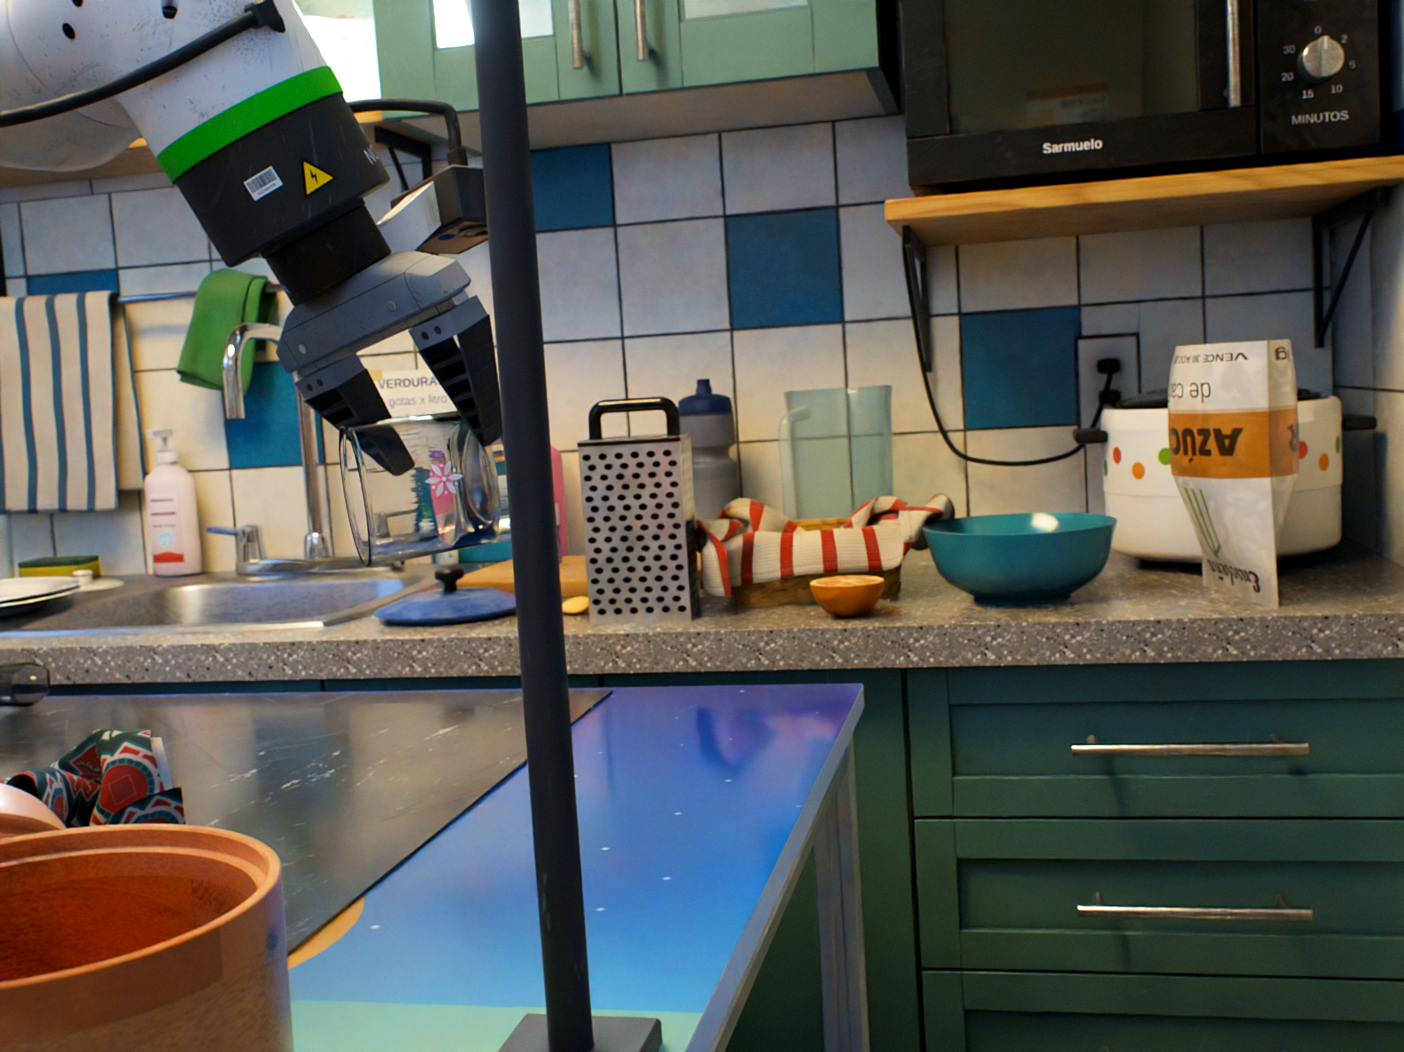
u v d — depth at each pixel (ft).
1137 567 5.374
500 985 2.248
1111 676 4.457
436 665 4.813
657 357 6.546
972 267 6.223
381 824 3.110
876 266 6.305
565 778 1.881
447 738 3.850
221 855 1.712
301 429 6.651
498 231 1.811
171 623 6.603
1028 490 6.272
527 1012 2.145
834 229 6.326
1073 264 6.137
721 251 6.436
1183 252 6.043
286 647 4.918
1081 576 4.624
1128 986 4.545
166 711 4.426
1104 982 4.559
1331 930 4.427
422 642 4.814
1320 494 5.041
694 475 6.132
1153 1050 4.576
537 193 6.579
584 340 6.617
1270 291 6.000
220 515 7.068
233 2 2.403
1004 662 4.431
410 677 4.933
